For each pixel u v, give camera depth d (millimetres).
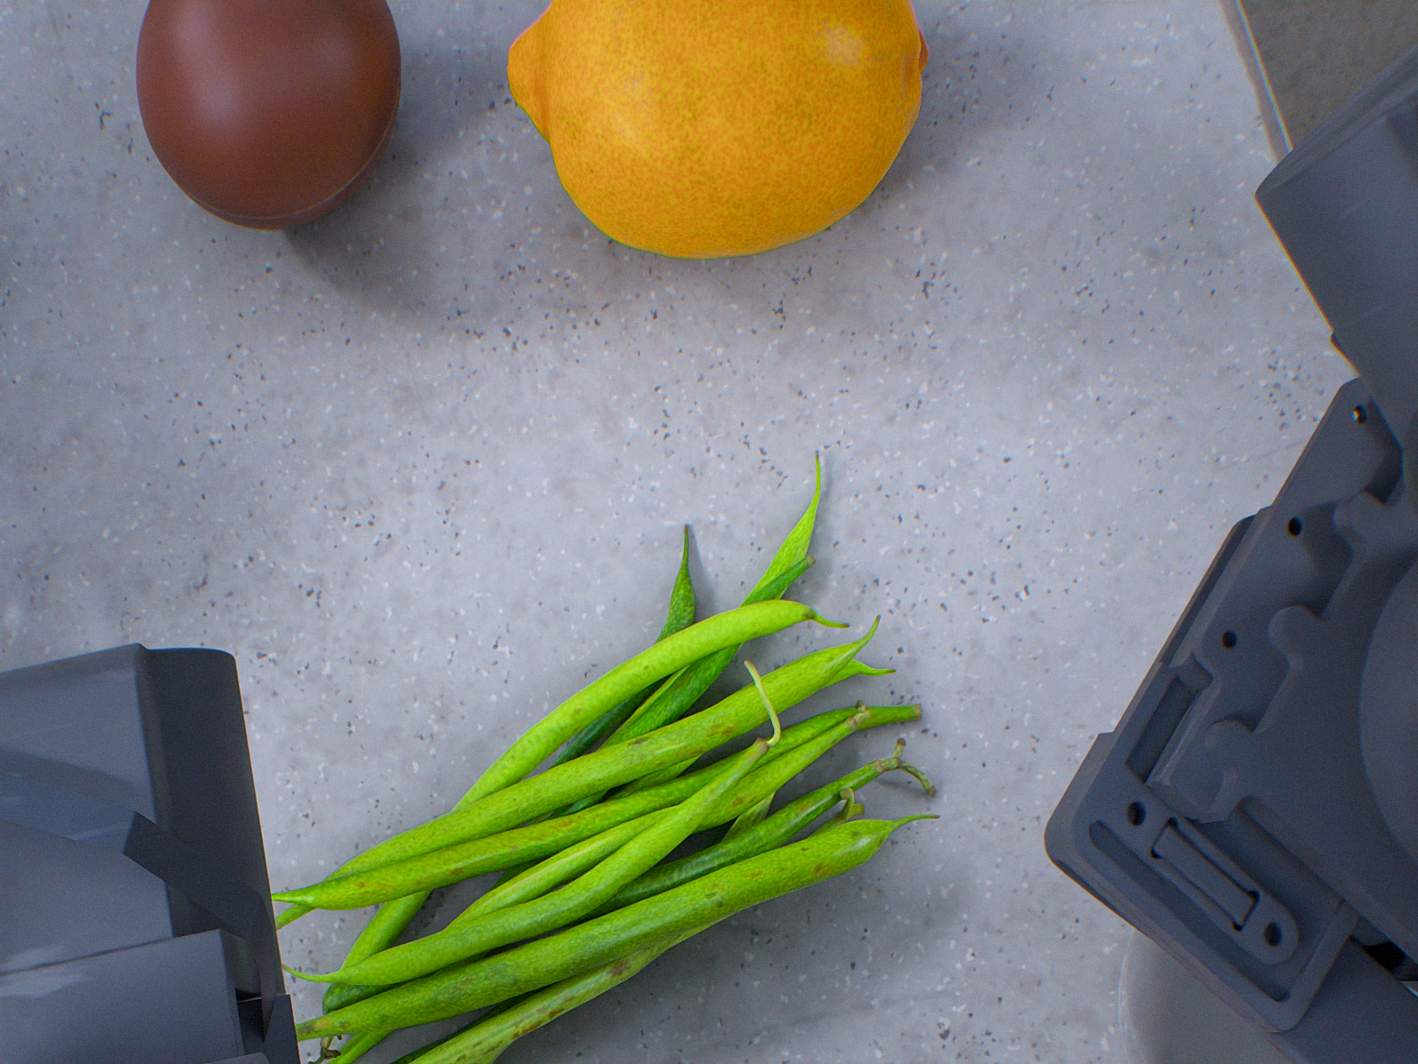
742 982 873
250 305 922
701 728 867
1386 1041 645
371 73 882
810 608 874
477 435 909
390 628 901
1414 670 599
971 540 891
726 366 907
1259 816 622
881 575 891
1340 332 537
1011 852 873
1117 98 911
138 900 612
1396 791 611
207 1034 609
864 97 860
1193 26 913
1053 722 879
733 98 851
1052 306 901
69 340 925
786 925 875
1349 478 623
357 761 894
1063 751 877
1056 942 868
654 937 851
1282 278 897
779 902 876
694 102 852
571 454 906
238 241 926
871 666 887
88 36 943
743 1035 870
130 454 917
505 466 907
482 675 896
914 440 898
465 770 891
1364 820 618
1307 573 622
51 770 613
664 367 908
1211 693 622
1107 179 907
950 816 877
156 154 898
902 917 873
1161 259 901
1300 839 618
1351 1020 643
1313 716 616
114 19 943
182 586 908
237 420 916
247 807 647
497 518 904
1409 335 522
